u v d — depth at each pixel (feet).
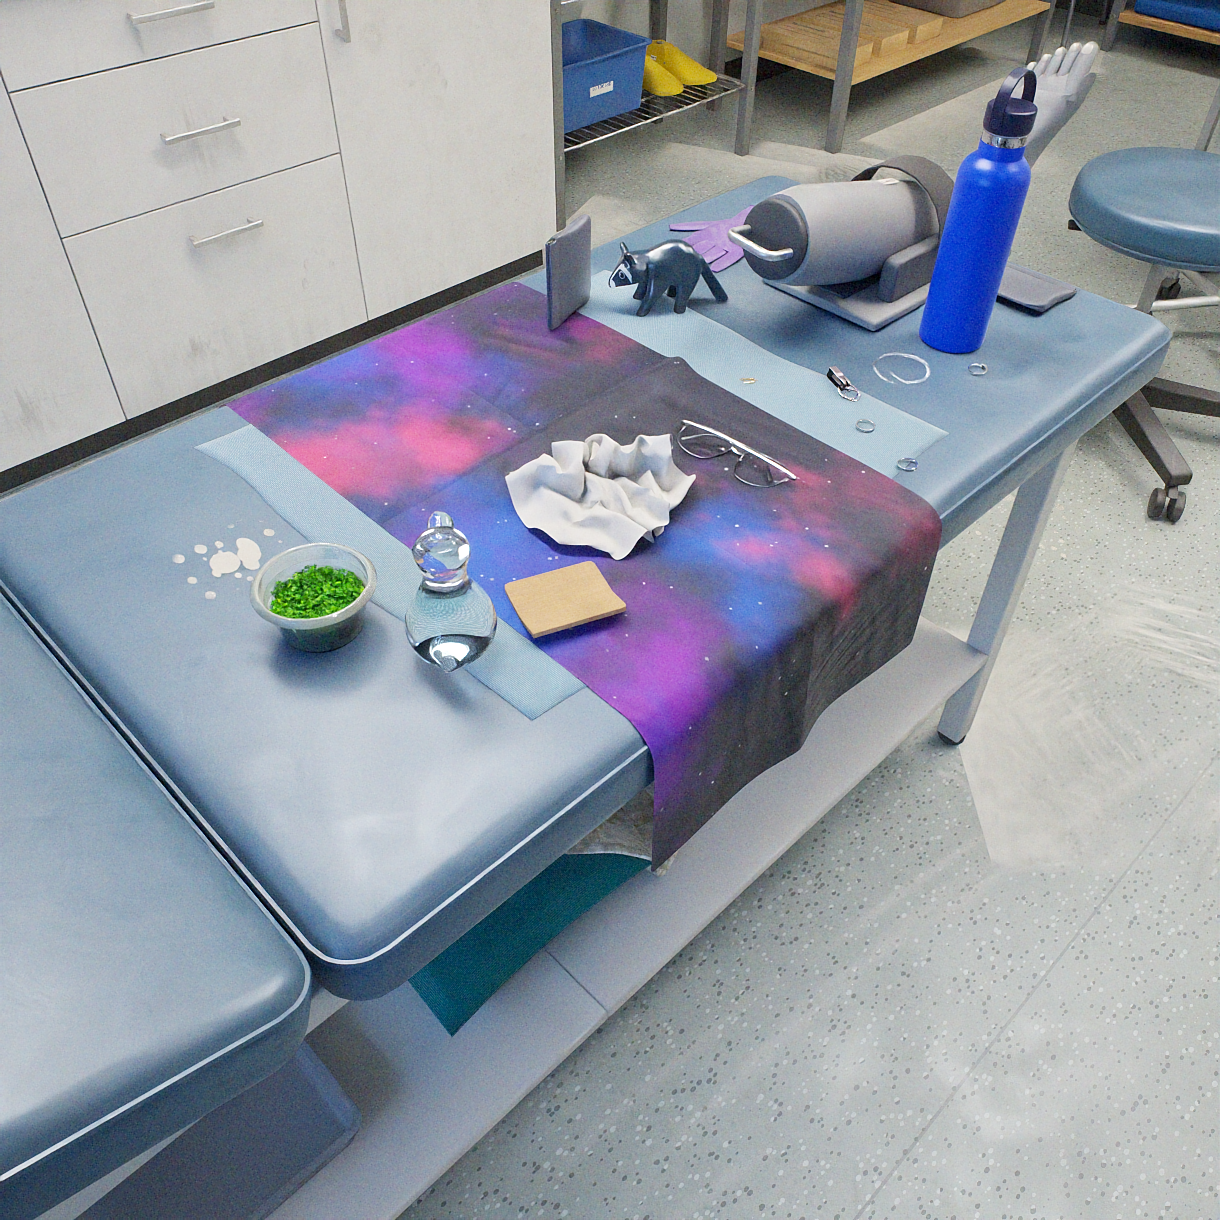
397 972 2.359
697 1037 4.552
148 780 2.554
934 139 11.844
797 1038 4.555
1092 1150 4.248
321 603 2.846
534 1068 3.735
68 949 2.105
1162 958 4.842
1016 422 3.680
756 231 3.792
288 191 7.298
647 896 4.224
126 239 6.693
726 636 2.919
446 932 2.426
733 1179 4.153
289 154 7.169
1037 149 4.594
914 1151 4.236
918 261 4.136
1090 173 6.685
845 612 3.151
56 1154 1.842
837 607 3.099
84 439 7.373
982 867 5.170
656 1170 4.173
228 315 7.448
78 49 5.984
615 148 11.554
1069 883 5.113
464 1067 3.734
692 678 2.814
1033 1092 4.407
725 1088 4.401
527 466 3.261
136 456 3.477
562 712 2.716
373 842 2.439
